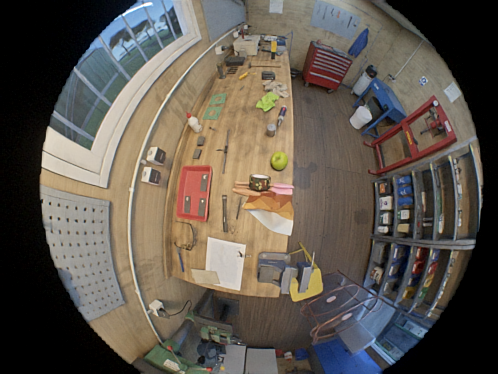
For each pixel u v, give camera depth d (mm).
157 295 382
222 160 694
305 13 594
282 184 632
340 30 710
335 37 918
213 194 658
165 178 590
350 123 1800
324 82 1672
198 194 655
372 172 1577
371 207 1520
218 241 611
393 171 1392
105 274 122
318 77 1601
